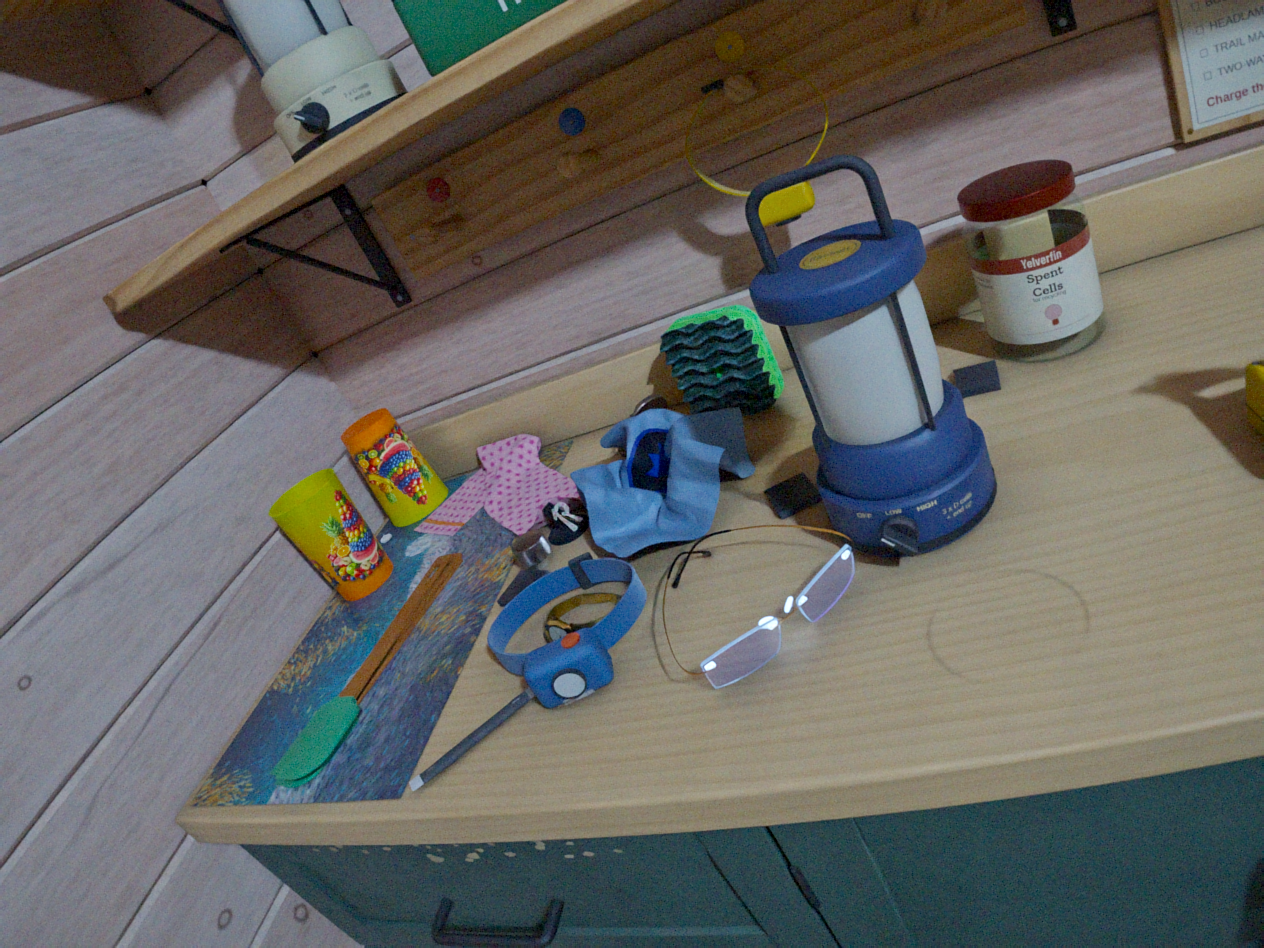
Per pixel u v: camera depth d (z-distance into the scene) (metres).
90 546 0.618
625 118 0.682
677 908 0.541
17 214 0.611
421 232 0.713
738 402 0.746
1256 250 0.584
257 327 0.855
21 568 0.556
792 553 0.547
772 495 0.606
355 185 0.794
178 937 0.583
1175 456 0.447
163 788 0.616
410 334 0.887
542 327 0.848
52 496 0.594
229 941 0.623
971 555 0.464
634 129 0.687
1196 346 0.523
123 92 0.742
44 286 0.625
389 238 0.822
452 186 0.752
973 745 0.359
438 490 0.914
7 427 0.570
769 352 0.721
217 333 0.800
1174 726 0.315
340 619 0.778
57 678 0.560
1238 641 0.331
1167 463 0.446
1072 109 0.614
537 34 0.464
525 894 0.579
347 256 0.845
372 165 0.753
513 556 0.725
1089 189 0.648
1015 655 0.390
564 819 0.450
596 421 0.881
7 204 0.603
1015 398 0.576
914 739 0.377
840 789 0.380
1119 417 0.502
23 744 0.520
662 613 0.556
